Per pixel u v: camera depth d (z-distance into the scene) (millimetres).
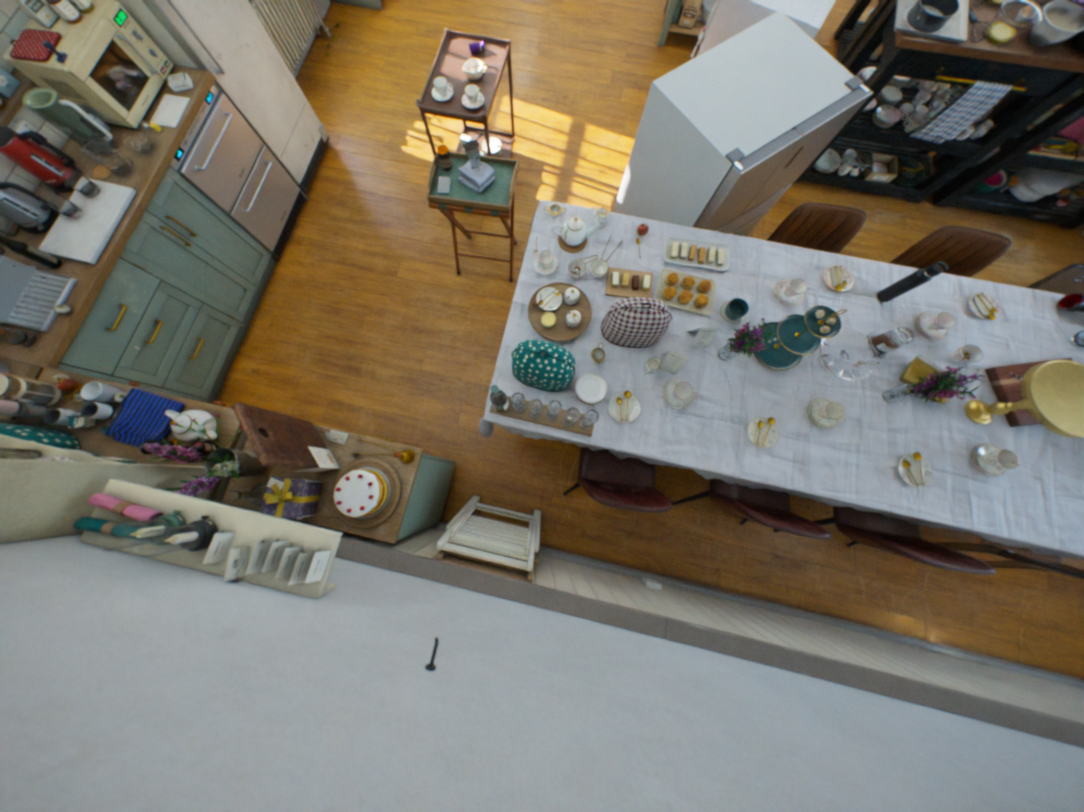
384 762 535
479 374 2519
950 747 1006
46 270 1692
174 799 426
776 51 1849
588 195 2856
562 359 1523
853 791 720
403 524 1541
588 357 1754
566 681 870
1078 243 2751
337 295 2657
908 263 2047
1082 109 2104
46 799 400
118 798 415
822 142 1974
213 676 629
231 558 977
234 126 2149
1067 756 1138
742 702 973
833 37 3227
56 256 1708
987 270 2701
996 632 2156
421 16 3290
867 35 2324
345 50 3197
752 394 1710
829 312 1500
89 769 438
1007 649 2136
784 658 1290
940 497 1604
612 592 1618
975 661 1975
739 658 1290
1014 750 1087
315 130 2771
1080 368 1426
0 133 1579
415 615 1035
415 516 1686
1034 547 1652
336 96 3080
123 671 597
